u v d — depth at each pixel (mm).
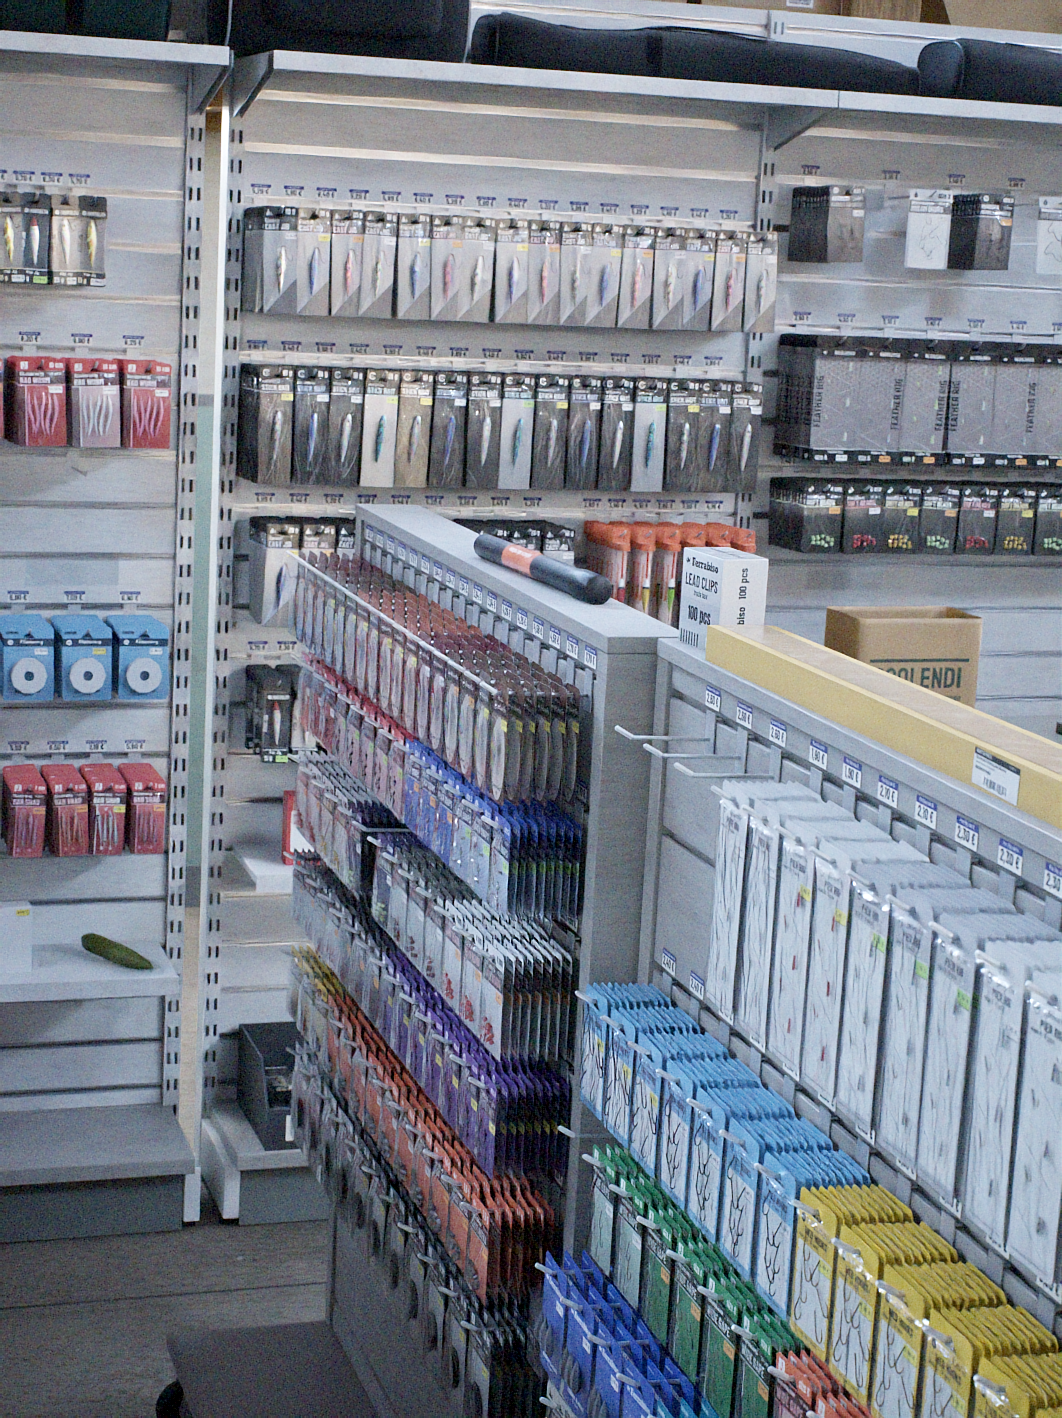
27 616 4330
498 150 4441
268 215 4175
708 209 4580
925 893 1856
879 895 1896
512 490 4575
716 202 4582
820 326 4705
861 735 2106
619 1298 2491
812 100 4282
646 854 2583
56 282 4063
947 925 1791
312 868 3480
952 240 4648
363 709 3190
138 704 4457
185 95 4259
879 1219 2005
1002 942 1758
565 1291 2527
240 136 4321
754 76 4336
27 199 4042
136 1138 4426
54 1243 4330
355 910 3282
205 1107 4682
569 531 4444
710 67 4311
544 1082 2685
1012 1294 1862
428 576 3260
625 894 2601
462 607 3056
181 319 4331
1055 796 1813
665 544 4512
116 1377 3852
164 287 4313
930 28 4640
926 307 4750
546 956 2652
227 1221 4451
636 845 2593
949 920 1788
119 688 4256
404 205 4409
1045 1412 1693
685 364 4627
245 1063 4555
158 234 4292
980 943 1758
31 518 4323
